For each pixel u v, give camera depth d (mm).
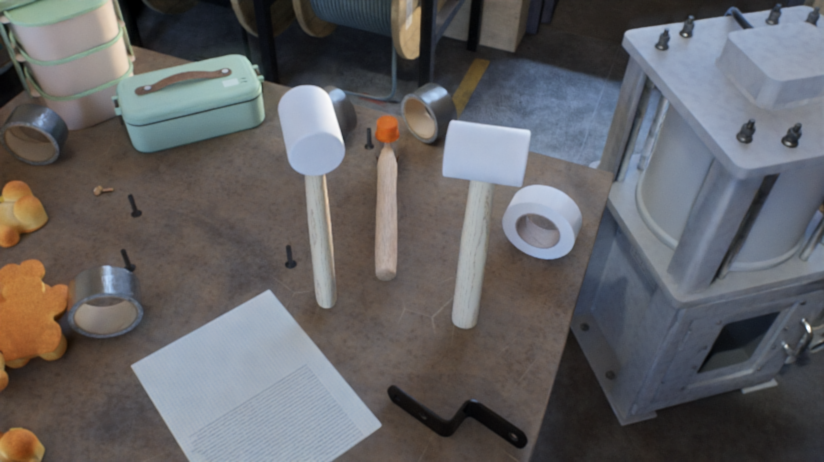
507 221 1125
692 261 1416
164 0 2745
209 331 1038
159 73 1307
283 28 2809
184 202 1213
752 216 1371
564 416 1828
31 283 993
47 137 1221
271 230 1175
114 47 1281
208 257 1133
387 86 2753
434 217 1203
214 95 1270
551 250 1124
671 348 1590
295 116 824
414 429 943
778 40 1362
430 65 2350
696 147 1397
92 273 985
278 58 2861
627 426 1813
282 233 1171
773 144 1248
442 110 1273
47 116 1227
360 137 1338
